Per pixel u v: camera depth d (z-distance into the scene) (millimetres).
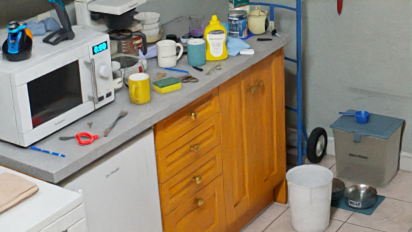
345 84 4442
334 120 4532
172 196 3138
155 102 2997
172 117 3086
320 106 4548
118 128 2770
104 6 3120
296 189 3712
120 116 2857
